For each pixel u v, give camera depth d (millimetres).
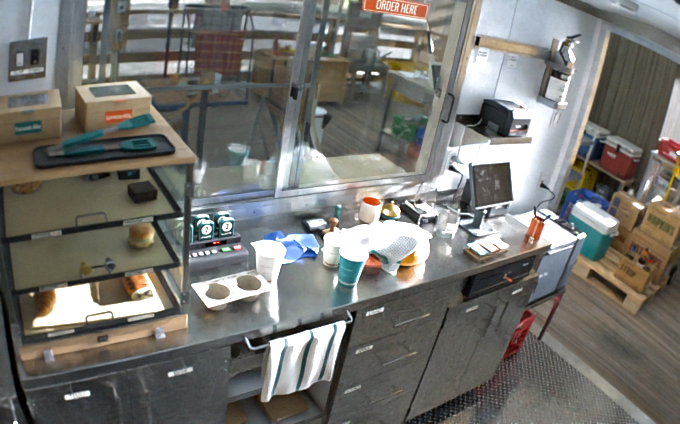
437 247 2000
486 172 2063
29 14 1094
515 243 2150
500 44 2112
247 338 1412
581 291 3719
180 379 1352
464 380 2402
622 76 5211
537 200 2971
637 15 2021
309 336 1490
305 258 1772
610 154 5173
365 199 2092
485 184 2061
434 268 1861
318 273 1708
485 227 2210
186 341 1320
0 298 1354
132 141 1123
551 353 3001
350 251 1688
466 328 2125
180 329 1355
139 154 1072
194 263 1581
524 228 2298
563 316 3381
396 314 1767
